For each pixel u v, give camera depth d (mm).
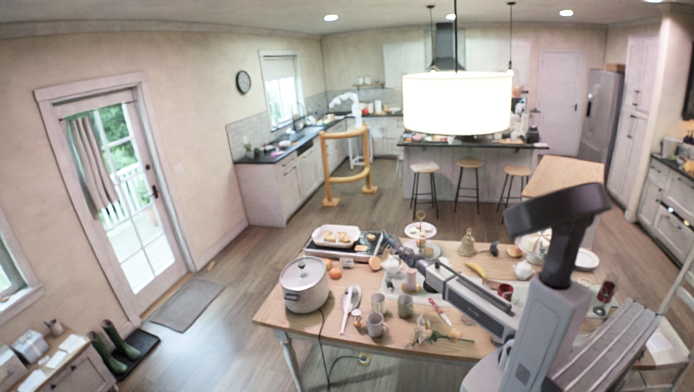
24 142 1555
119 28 2137
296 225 4067
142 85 2442
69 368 1483
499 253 1890
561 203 462
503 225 3576
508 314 903
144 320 2540
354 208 4385
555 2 3014
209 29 3178
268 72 4600
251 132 4162
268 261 3348
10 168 1476
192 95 3071
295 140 4550
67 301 1850
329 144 5436
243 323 2503
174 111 2854
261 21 3589
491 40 5040
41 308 1654
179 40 2807
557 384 540
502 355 859
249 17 3204
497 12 4004
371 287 1734
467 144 3629
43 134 1678
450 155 4069
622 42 4106
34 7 1257
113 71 2163
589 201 457
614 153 3740
